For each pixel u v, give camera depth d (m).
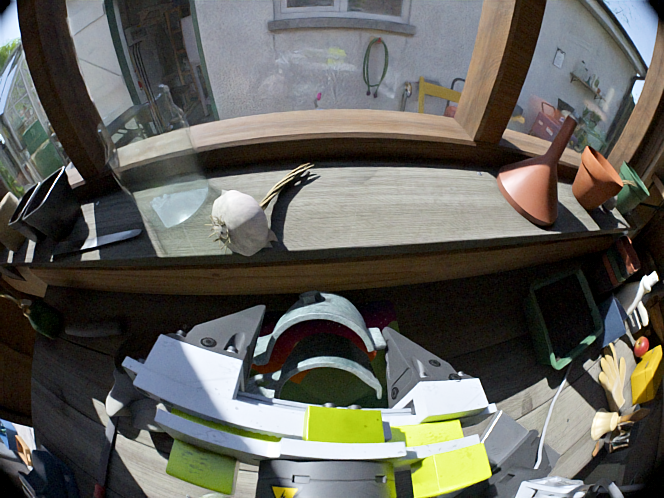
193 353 0.088
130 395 0.213
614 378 0.198
